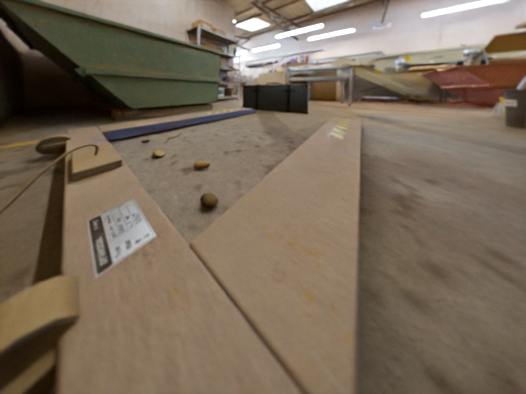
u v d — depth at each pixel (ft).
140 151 1.830
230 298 0.418
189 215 0.903
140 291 0.426
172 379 0.297
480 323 0.491
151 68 3.649
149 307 0.395
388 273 0.624
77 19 2.641
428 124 3.539
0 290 0.560
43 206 0.961
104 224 0.635
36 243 0.731
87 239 0.572
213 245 0.554
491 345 0.448
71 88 5.744
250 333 0.354
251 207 0.736
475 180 1.293
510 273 0.628
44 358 0.326
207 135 2.506
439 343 0.451
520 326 0.486
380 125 3.383
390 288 0.576
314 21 24.576
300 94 4.968
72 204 0.744
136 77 3.431
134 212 0.698
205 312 0.387
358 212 0.714
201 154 1.762
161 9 8.211
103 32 2.917
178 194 1.084
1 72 3.259
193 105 5.119
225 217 0.677
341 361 0.318
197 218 0.882
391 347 0.443
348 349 0.333
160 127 2.612
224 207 0.967
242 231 0.610
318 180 0.965
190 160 1.609
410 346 0.445
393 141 2.294
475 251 0.714
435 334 0.468
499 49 8.670
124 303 0.402
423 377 0.397
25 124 3.146
